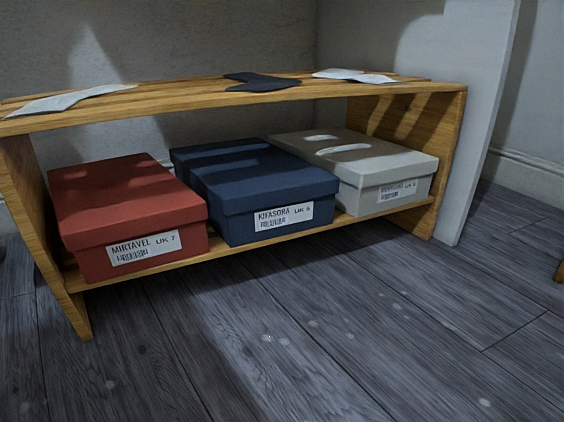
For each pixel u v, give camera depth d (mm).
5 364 508
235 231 589
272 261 779
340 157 711
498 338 565
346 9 834
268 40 924
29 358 524
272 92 496
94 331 587
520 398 455
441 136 712
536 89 948
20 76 715
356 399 474
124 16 743
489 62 594
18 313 617
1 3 615
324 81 613
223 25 852
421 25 680
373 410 456
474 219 940
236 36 882
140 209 515
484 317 612
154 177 624
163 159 980
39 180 617
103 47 762
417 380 499
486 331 581
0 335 564
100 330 590
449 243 824
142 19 763
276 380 506
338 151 745
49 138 820
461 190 750
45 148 828
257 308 648
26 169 509
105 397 469
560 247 810
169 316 627
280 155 722
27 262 766
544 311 616
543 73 912
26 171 504
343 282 713
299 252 809
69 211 511
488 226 906
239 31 878
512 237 856
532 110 983
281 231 632
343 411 457
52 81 753
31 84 736
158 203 532
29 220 425
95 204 531
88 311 632
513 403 449
